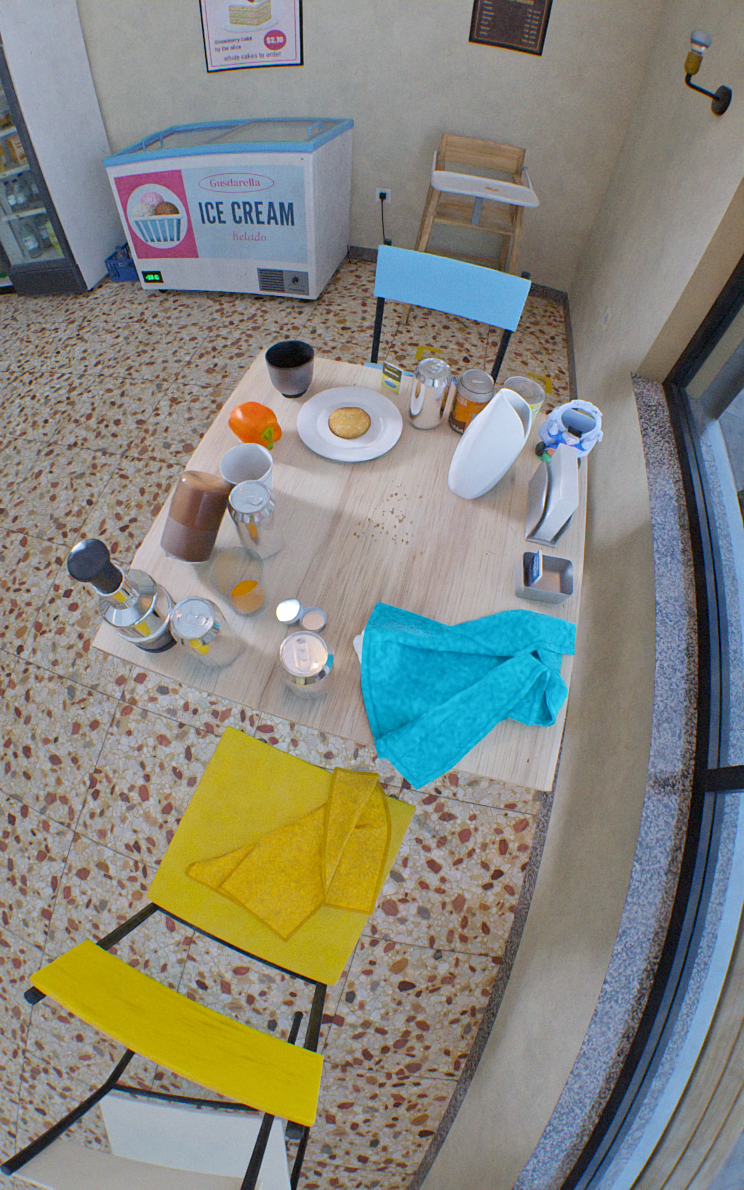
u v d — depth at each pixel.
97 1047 0.845
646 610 0.949
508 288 0.950
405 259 0.972
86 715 1.290
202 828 0.777
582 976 0.665
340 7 0.985
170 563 0.688
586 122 1.261
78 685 1.327
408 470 0.767
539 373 1.958
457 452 0.671
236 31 1.114
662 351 1.096
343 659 0.634
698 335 0.973
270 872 0.741
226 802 0.800
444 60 1.175
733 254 0.737
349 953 0.689
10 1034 0.810
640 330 1.180
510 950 1.004
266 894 0.724
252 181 1.482
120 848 1.133
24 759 1.218
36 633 1.392
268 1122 0.489
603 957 0.639
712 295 0.868
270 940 0.695
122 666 1.359
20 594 1.448
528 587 0.635
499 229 1.598
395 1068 0.880
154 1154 0.442
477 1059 0.839
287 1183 0.433
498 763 0.578
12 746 1.231
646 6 0.603
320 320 2.070
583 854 0.882
